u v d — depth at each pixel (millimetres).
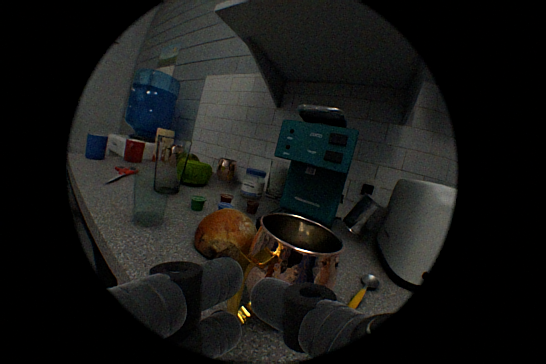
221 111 922
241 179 841
